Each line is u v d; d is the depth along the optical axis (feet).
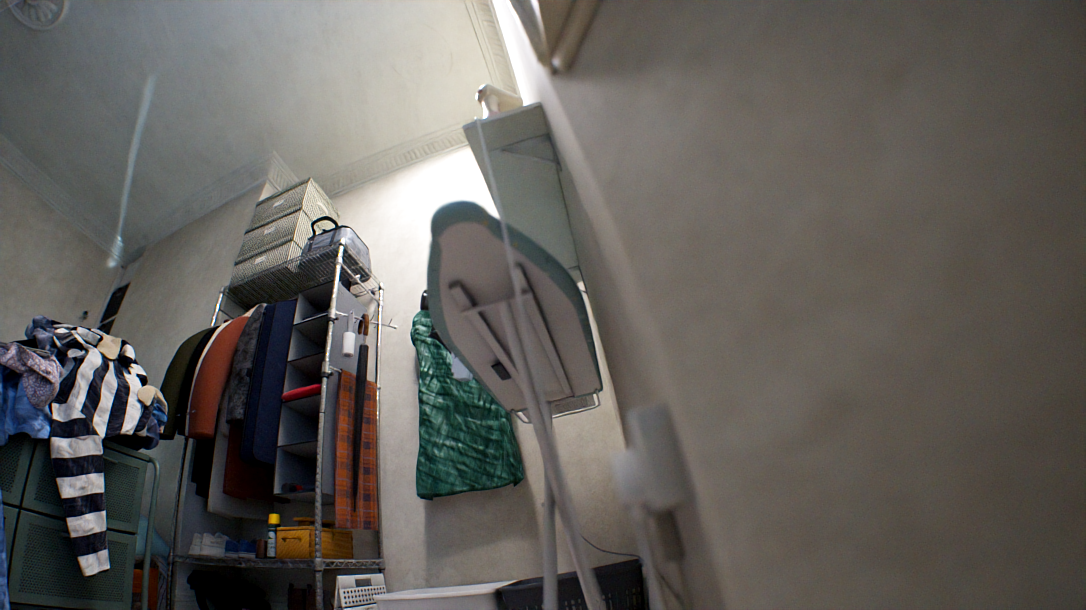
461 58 7.934
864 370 0.512
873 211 0.504
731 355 0.782
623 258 1.225
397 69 7.881
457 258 2.375
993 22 0.284
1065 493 0.219
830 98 0.560
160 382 6.447
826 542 0.522
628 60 1.171
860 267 0.528
